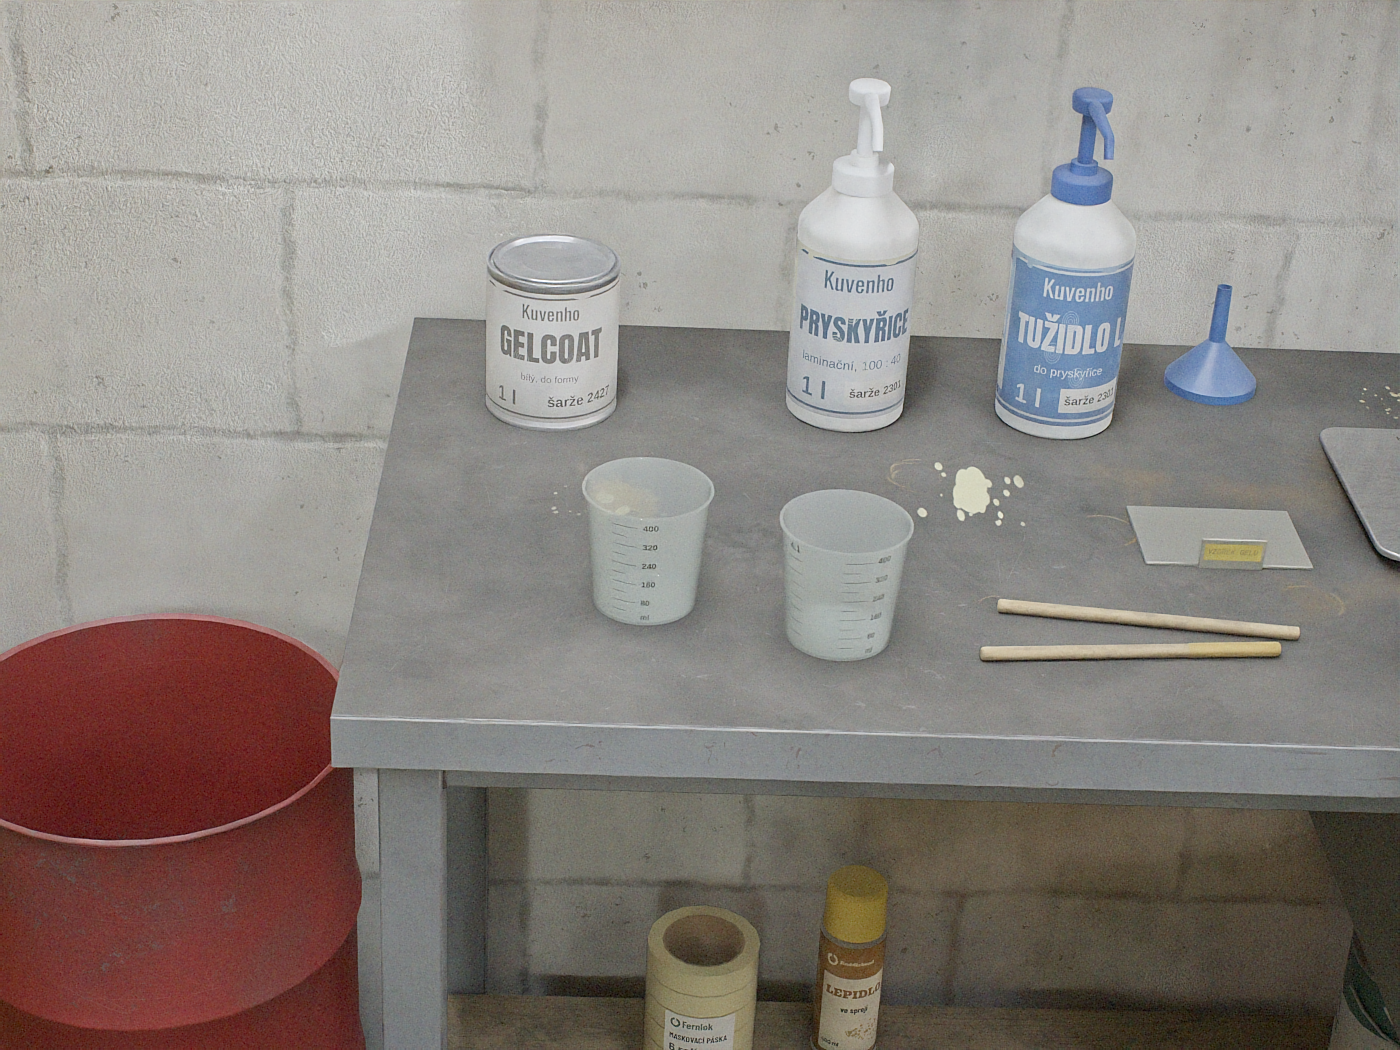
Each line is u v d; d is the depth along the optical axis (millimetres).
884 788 1726
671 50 2117
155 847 2018
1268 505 1977
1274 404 2144
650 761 1665
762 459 2005
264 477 2304
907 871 2534
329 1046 2247
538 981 2592
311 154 2155
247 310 2224
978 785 1680
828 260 1987
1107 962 2595
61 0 2086
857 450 2027
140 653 2335
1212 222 2202
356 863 2301
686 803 2488
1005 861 2530
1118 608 1821
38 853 2025
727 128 2151
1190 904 2561
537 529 1884
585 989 2598
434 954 1777
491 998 2485
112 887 2031
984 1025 2486
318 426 2280
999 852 2525
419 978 1787
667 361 2161
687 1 2097
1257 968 2602
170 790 2413
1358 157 2175
